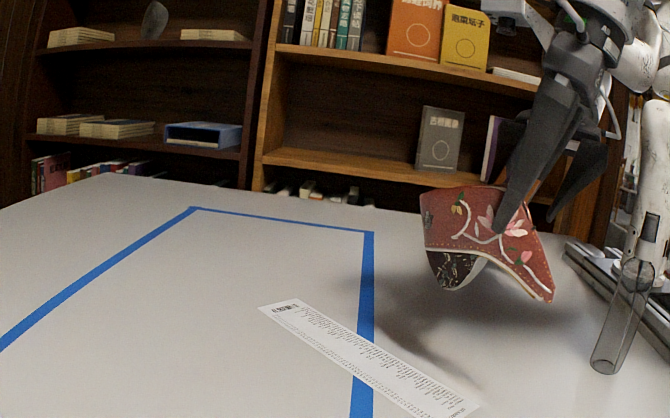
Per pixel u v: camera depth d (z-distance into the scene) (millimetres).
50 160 1307
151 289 495
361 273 648
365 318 506
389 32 1176
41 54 1160
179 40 1137
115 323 403
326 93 1448
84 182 967
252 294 530
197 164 1530
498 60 1382
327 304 532
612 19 236
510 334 496
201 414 301
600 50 247
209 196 993
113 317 413
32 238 564
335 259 694
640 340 472
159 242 655
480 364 424
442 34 1165
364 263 692
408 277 654
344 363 406
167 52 1331
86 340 358
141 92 1482
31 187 1317
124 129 1273
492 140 1267
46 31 1185
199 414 301
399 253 763
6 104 1250
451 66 1113
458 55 1167
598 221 1501
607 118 1431
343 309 524
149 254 601
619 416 309
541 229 1278
